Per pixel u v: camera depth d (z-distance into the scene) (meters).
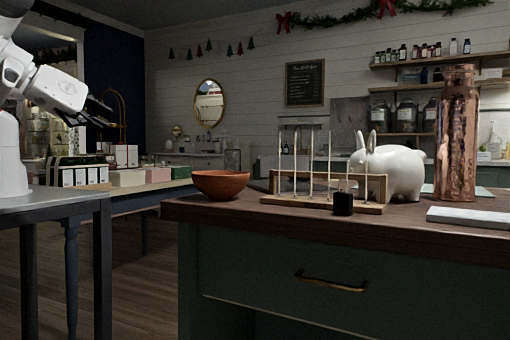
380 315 0.571
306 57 4.234
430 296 0.536
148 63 5.399
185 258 0.719
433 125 3.326
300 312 0.635
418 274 0.542
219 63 4.808
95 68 4.677
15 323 2.045
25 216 0.884
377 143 3.882
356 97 3.948
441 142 0.724
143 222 3.208
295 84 4.300
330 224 0.544
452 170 0.710
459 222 0.506
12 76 0.681
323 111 4.170
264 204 0.662
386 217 0.555
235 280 0.696
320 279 0.579
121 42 5.038
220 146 4.667
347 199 0.557
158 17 4.743
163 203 0.700
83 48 4.515
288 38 4.328
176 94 5.180
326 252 0.607
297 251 0.632
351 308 0.592
